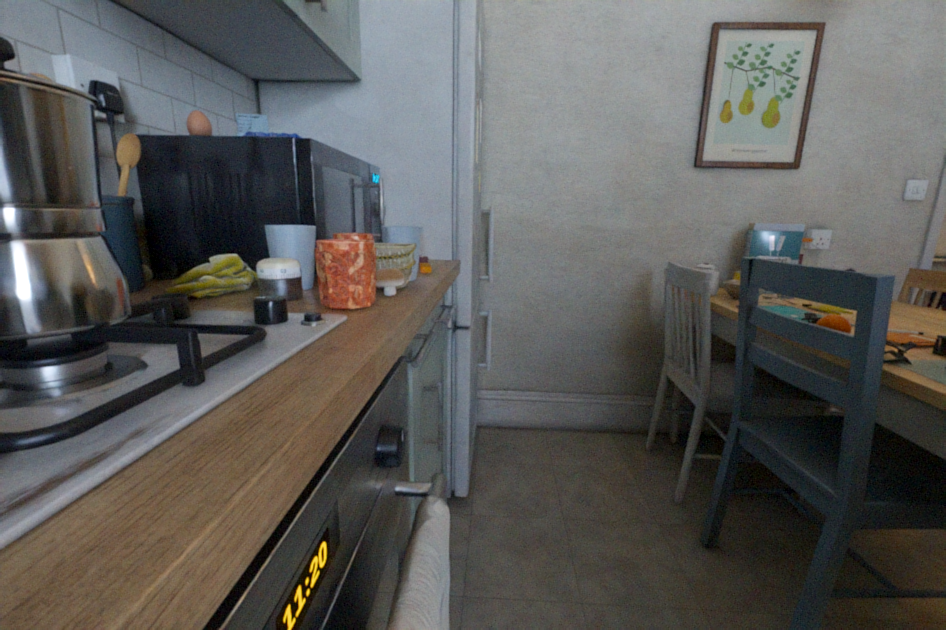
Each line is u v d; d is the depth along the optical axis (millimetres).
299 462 253
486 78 1779
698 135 1786
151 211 803
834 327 1037
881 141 1767
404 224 1302
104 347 312
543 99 1787
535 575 1234
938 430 801
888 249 1862
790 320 1009
